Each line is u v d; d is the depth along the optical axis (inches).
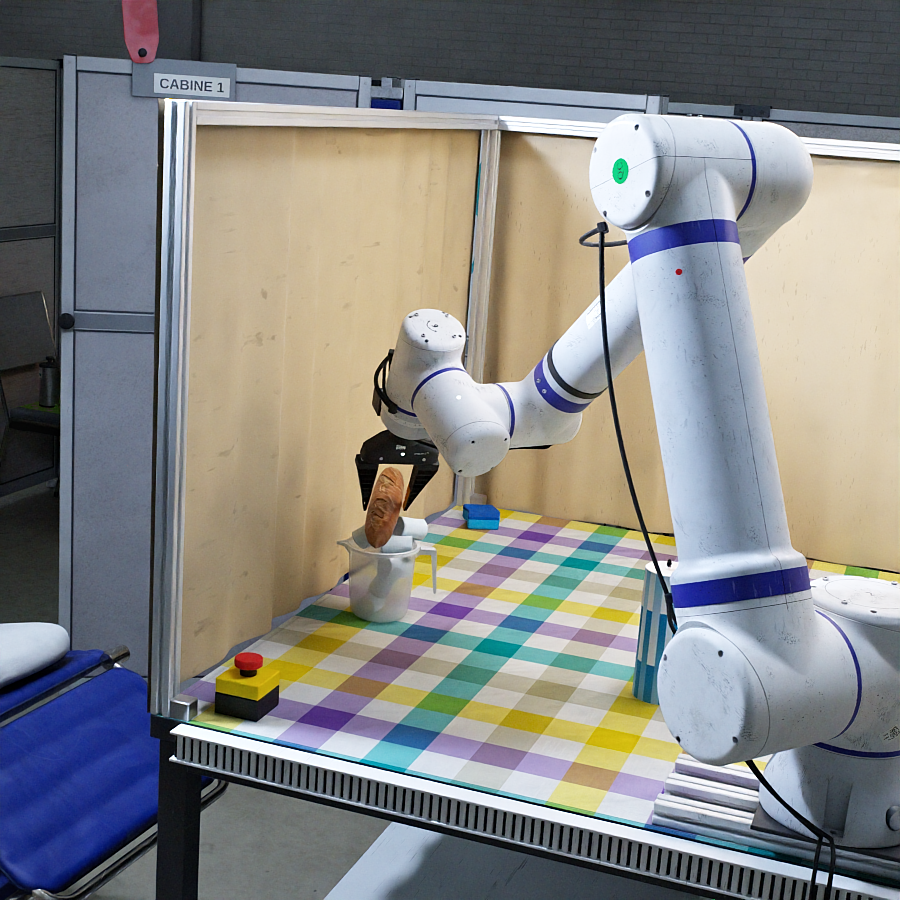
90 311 151.55
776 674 63.46
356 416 104.55
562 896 111.87
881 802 68.52
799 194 70.52
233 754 78.32
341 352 99.61
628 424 122.14
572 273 120.93
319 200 93.31
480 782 75.62
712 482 65.36
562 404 85.05
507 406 85.66
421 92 148.96
